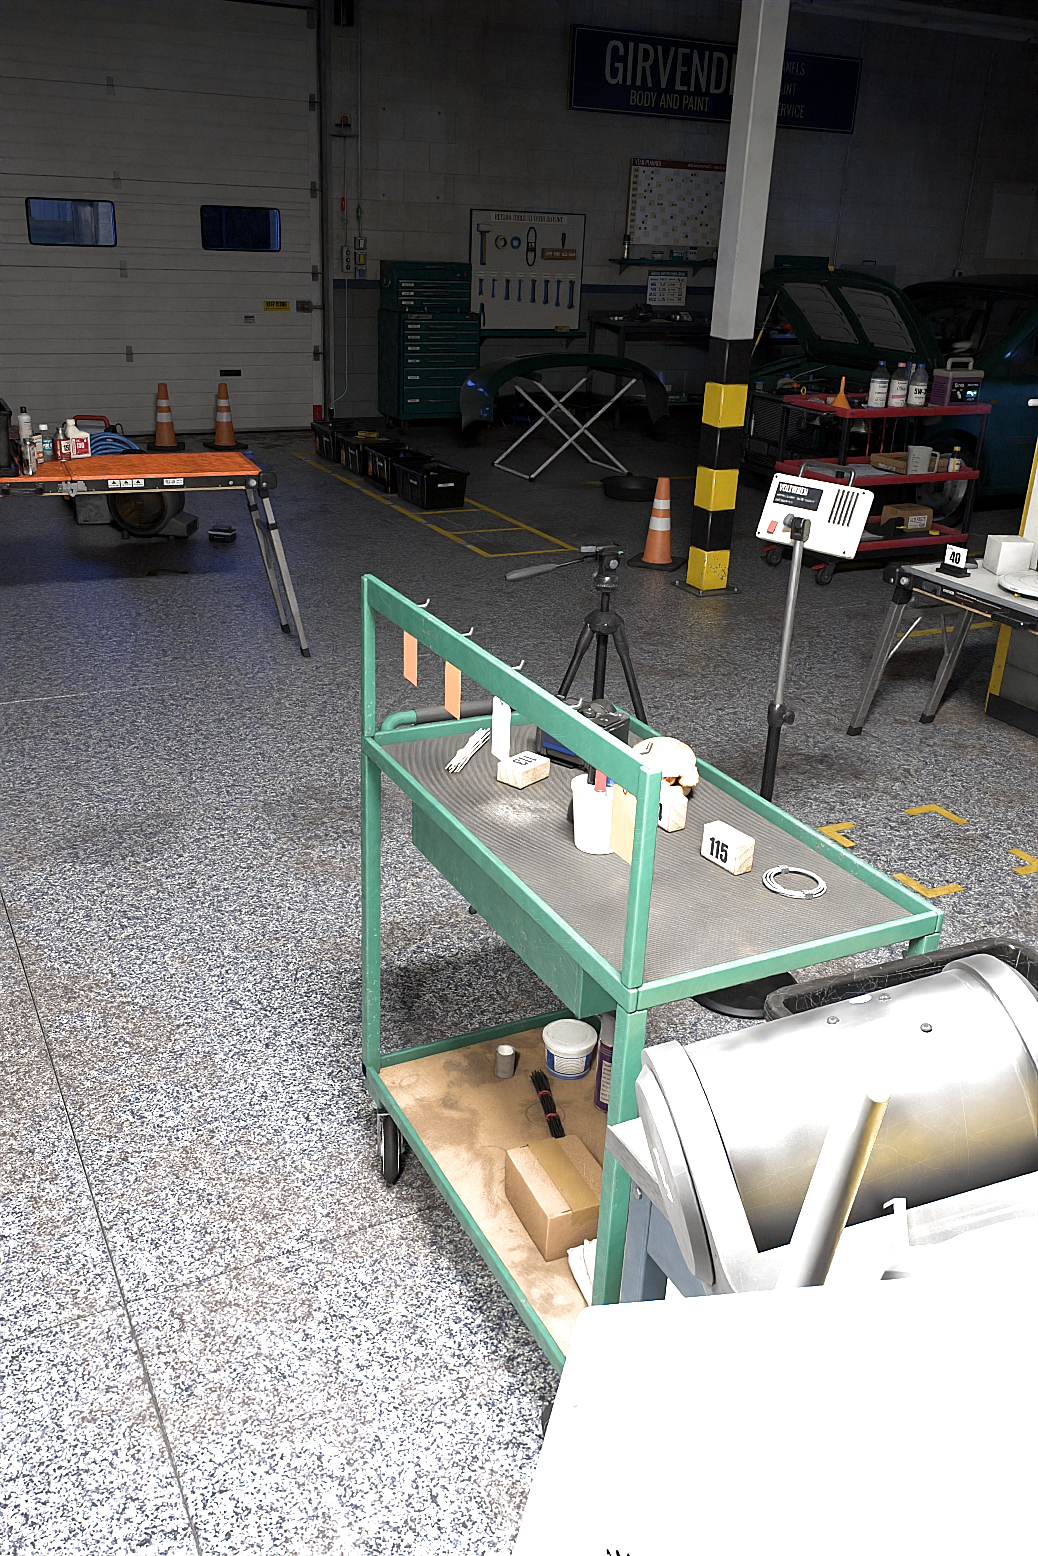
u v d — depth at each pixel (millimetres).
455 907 3431
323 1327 2124
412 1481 1873
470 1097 2375
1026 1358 331
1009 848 3904
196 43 9273
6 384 9530
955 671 5475
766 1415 298
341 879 3548
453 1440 1938
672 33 10892
